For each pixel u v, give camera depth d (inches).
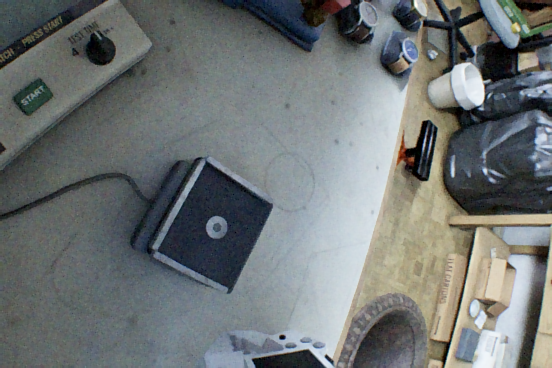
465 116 82.18
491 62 85.09
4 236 10.10
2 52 8.71
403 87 20.58
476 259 71.37
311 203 16.18
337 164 17.19
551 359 47.50
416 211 72.96
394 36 19.45
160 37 13.50
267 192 15.12
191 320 12.89
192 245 10.64
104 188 11.94
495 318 74.66
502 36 68.92
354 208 17.45
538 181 59.77
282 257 15.14
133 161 12.55
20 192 10.51
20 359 9.79
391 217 68.71
